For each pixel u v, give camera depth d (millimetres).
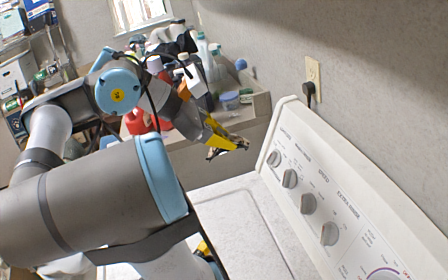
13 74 1843
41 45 2153
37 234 166
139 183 185
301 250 579
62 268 714
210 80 1548
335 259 481
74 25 2177
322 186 552
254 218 687
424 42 312
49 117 299
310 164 599
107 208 179
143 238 202
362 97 527
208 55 1475
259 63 1112
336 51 565
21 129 2100
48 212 170
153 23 2385
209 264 372
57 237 172
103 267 622
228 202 751
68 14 2105
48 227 169
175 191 192
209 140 522
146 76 453
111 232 186
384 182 425
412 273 307
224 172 1257
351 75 541
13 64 1801
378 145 517
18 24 1723
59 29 2096
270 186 760
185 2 2372
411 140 411
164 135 1156
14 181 196
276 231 639
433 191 372
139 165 188
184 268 264
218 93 1347
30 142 256
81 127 373
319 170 567
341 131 654
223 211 726
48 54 2220
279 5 751
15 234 161
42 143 256
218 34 1691
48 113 304
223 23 1474
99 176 183
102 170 185
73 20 2150
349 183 479
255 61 1154
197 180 1240
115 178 183
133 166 188
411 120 398
